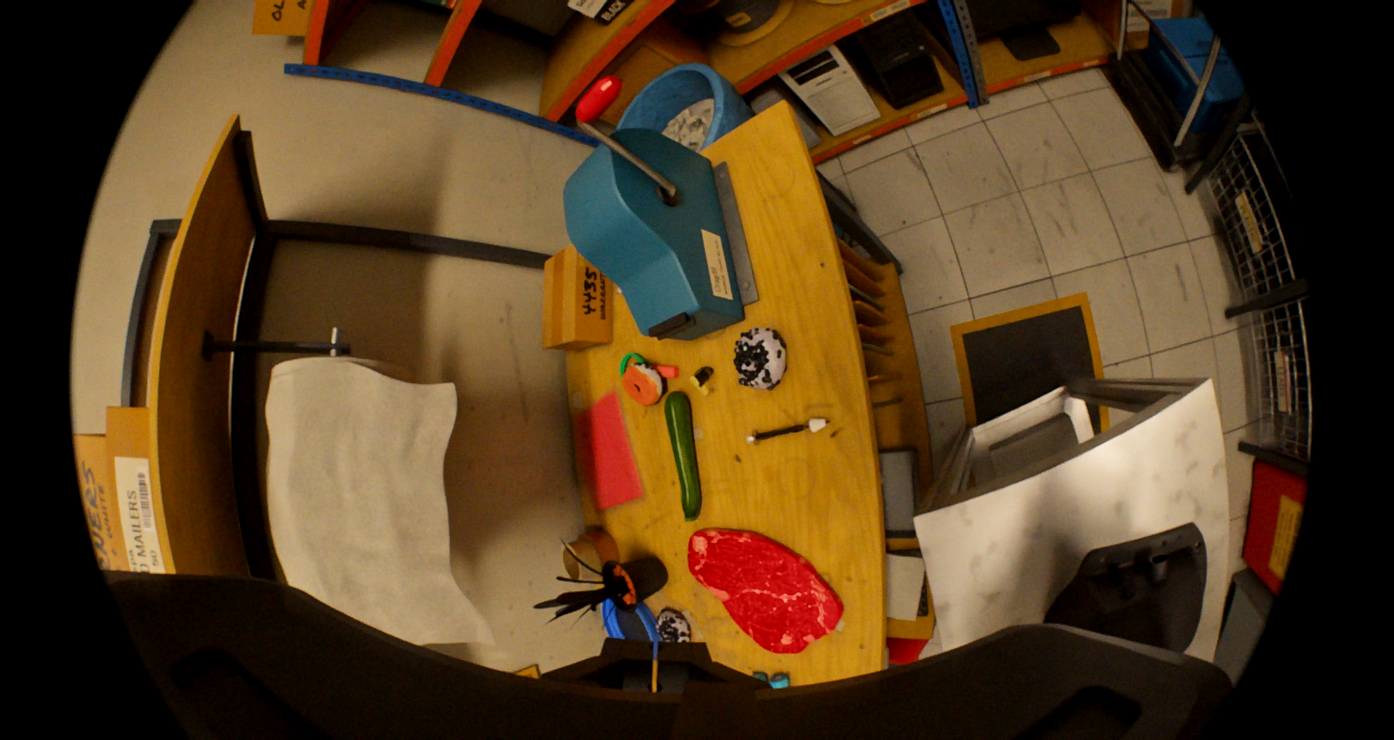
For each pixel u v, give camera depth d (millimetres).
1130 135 477
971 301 993
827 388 456
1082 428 644
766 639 479
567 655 737
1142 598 120
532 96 949
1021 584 261
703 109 858
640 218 424
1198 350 406
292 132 410
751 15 767
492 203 828
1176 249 439
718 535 550
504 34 874
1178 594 89
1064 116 653
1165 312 502
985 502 304
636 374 627
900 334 1028
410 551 337
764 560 492
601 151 419
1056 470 253
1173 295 472
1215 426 110
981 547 301
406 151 653
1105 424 670
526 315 864
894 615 938
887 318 997
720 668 78
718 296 499
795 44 749
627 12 634
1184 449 142
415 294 666
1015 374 892
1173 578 104
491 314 797
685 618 620
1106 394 398
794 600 452
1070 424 613
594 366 811
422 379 658
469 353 745
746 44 852
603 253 476
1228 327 295
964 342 1010
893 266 1035
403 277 648
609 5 622
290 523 259
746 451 539
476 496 696
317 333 495
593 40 734
